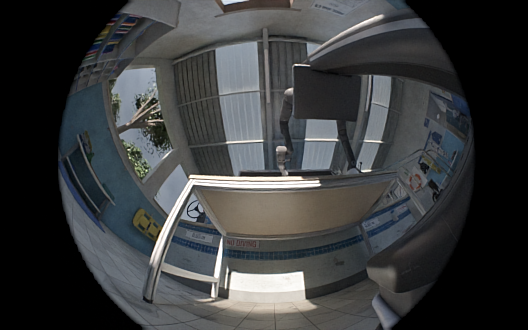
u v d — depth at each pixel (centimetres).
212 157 355.8
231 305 37.6
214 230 119.1
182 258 80.9
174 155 262.1
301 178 61.0
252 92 250.2
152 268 16.5
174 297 19.3
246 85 249.0
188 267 73.8
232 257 93.0
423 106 118.1
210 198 70.3
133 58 47.4
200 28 100.1
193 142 327.2
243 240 110.7
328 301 32.9
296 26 130.2
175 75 213.9
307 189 58.8
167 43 98.8
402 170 256.3
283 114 97.2
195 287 55.9
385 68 15.9
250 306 41.0
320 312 20.4
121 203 88.4
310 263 83.8
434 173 100.4
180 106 265.1
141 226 120.6
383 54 10.0
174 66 198.3
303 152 345.8
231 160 361.2
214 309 24.3
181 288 39.8
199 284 60.2
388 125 276.6
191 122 293.3
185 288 44.5
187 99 256.9
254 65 222.6
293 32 157.9
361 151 338.3
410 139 209.8
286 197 67.9
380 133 296.7
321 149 338.4
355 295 24.7
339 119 62.7
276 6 73.2
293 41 183.4
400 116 241.8
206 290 56.3
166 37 79.1
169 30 45.4
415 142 186.7
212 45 184.5
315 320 13.8
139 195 136.7
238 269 82.3
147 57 100.7
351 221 97.0
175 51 146.6
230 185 58.3
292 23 120.5
